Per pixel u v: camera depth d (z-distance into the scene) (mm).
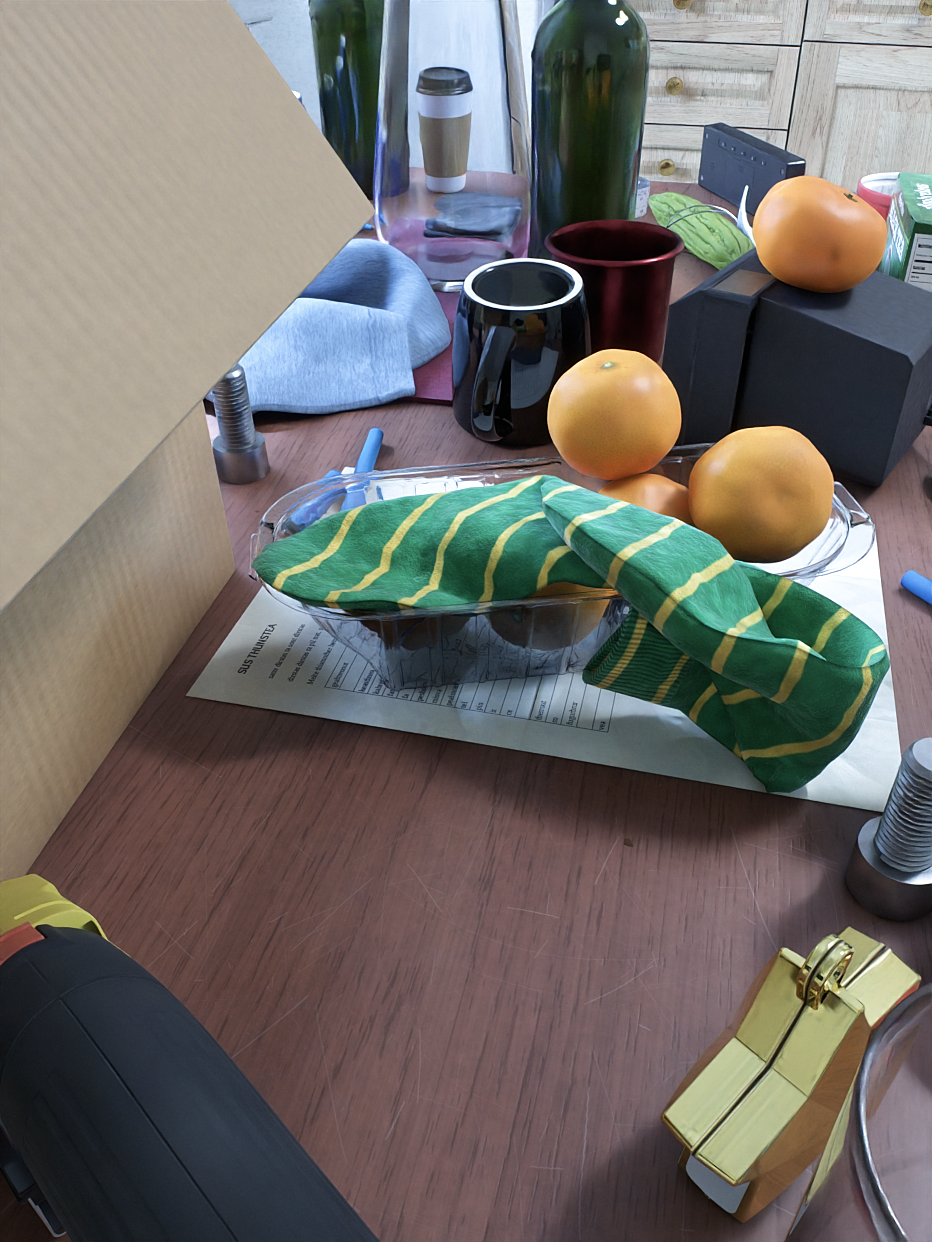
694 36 1974
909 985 275
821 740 376
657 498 455
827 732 371
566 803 396
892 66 1920
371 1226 277
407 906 359
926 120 1961
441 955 344
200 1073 179
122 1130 168
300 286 327
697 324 561
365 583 415
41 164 249
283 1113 303
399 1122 300
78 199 256
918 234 714
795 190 530
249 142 334
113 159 273
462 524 420
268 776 410
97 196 262
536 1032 322
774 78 1985
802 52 1944
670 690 412
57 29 273
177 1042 185
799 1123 247
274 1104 305
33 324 228
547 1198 282
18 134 246
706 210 873
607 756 414
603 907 358
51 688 375
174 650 468
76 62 275
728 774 405
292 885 368
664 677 406
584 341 601
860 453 556
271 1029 324
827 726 368
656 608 370
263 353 675
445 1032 322
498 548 408
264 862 376
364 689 449
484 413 576
